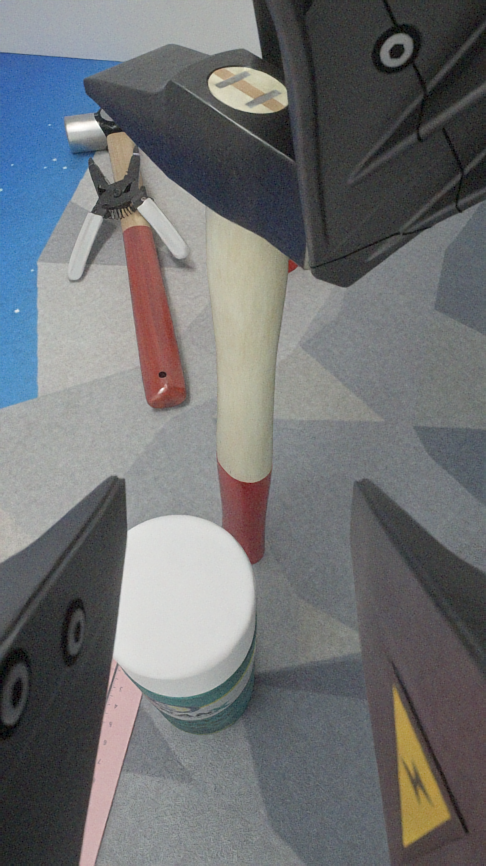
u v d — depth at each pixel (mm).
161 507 439
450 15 98
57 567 73
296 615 396
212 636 209
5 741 57
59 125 701
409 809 73
